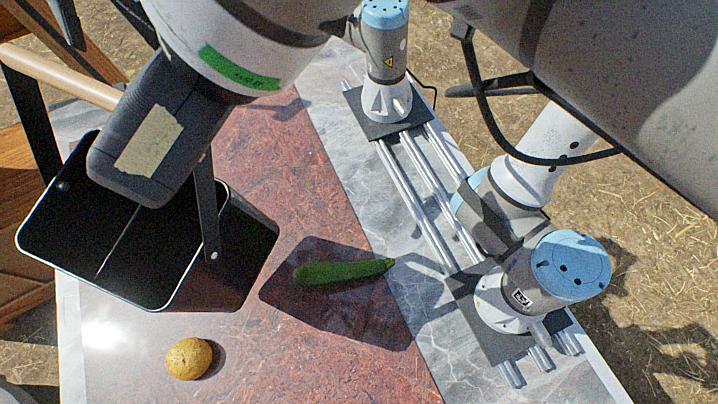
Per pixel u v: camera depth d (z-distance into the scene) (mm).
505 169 330
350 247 576
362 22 514
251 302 535
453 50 1906
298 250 573
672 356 1214
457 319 528
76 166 312
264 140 674
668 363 1204
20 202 972
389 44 519
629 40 74
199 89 131
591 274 315
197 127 134
